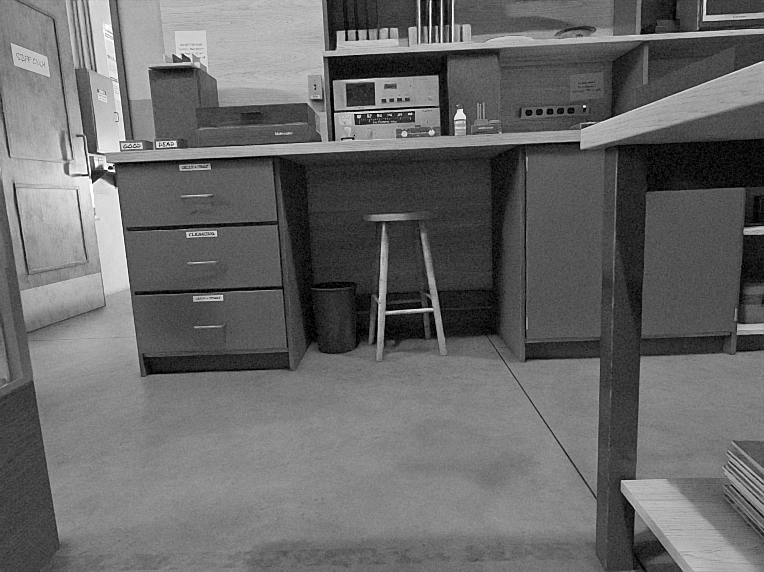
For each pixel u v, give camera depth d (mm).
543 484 1243
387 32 2274
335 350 2392
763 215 2407
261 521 1147
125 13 2557
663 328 2094
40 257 3153
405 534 1081
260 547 1060
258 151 1988
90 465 1437
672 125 607
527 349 2188
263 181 2028
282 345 2134
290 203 2221
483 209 2648
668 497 858
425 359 2247
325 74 2244
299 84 2562
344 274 2715
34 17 3173
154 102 2279
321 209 2662
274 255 2074
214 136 2075
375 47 2218
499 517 1124
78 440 1598
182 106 2279
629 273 862
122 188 2042
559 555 998
